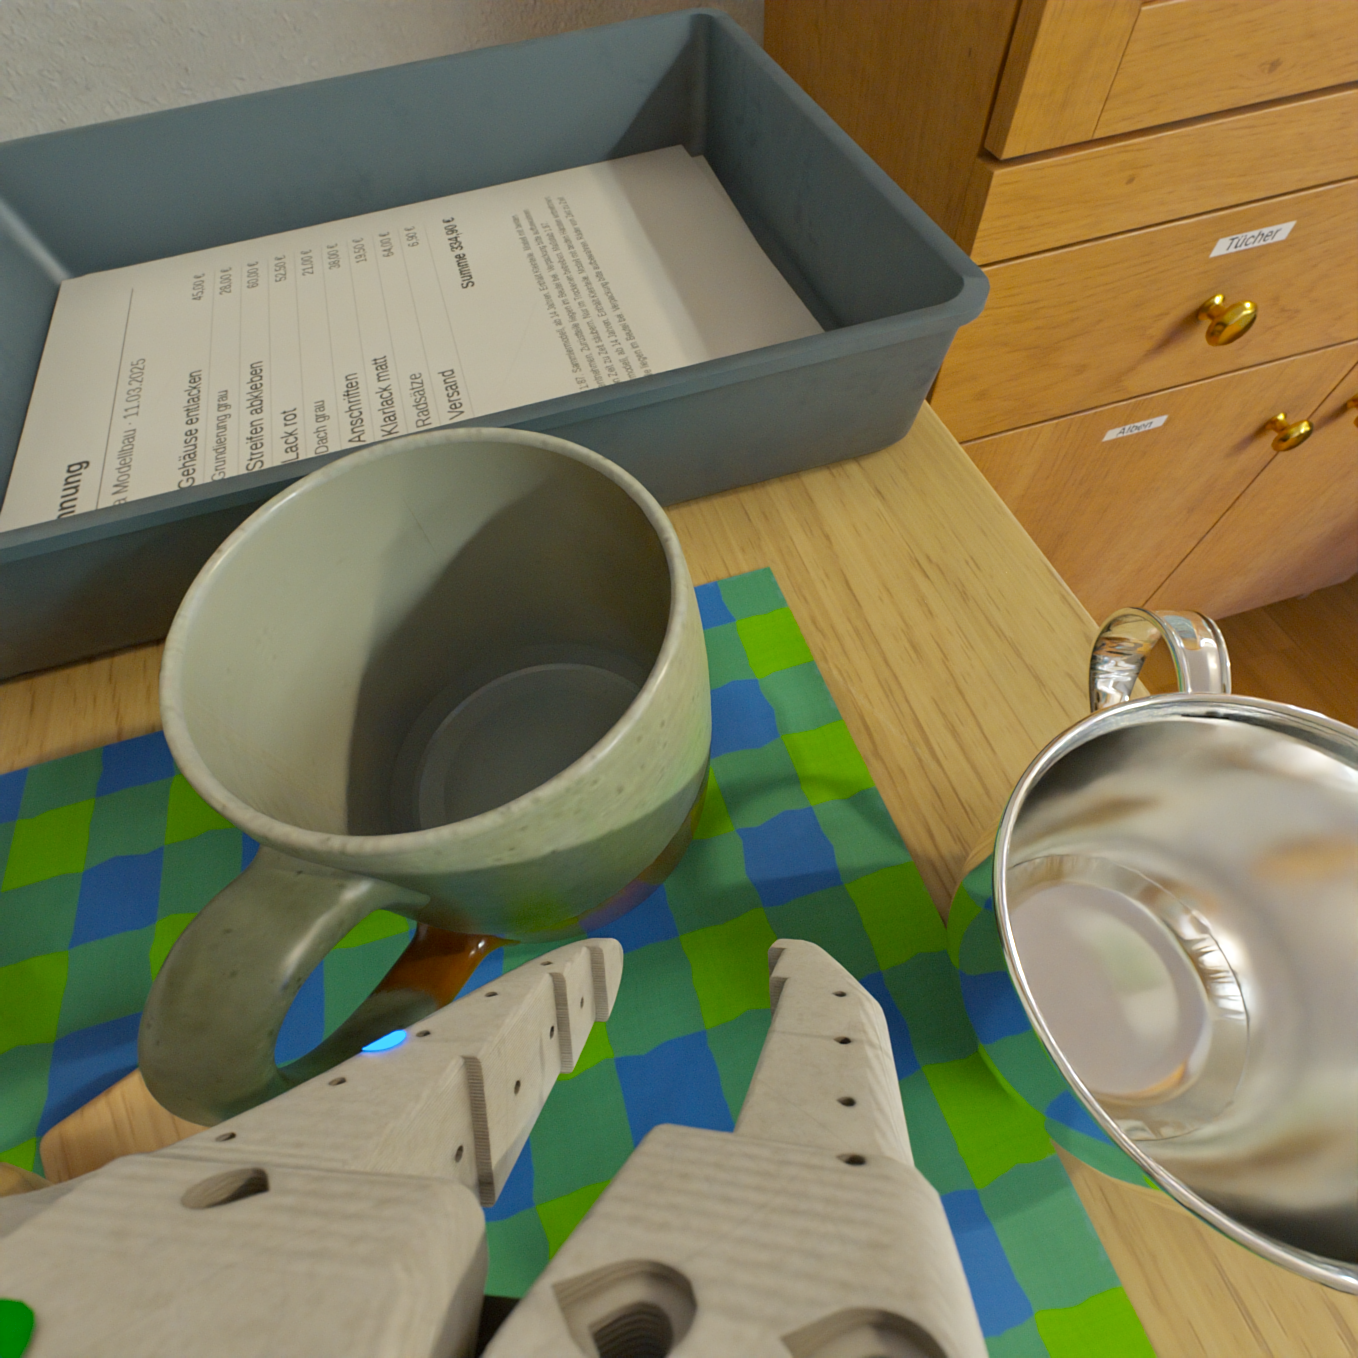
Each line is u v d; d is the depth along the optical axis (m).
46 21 0.490
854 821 0.166
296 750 0.131
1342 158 0.439
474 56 0.296
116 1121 0.127
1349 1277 0.072
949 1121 0.134
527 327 0.269
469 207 0.321
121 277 0.307
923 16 0.400
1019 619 0.194
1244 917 0.135
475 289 0.285
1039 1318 0.119
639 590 0.148
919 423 0.238
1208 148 0.407
